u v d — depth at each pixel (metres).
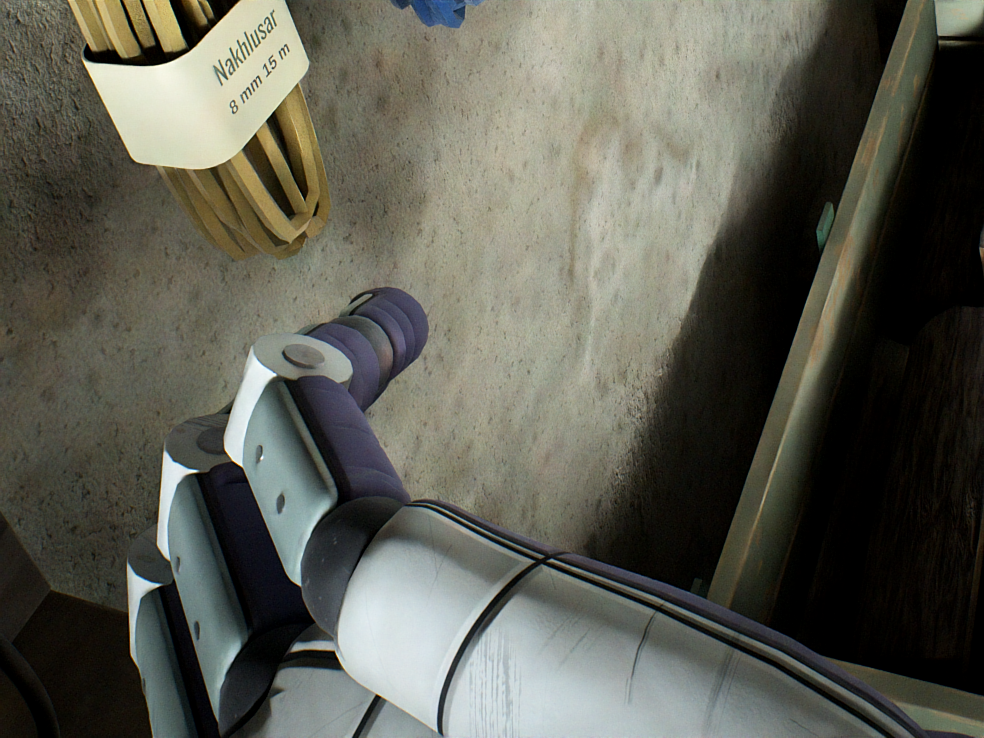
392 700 0.142
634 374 1.063
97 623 0.487
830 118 1.569
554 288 0.928
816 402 1.095
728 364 1.269
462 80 0.805
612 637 0.136
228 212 0.516
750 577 0.952
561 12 0.922
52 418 0.529
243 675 0.153
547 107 0.908
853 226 1.185
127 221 0.561
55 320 0.528
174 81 0.466
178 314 0.591
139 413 0.572
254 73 0.496
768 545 0.988
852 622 1.000
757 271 1.339
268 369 0.175
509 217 0.865
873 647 0.904
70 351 0.536
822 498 1.123
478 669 0.136
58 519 0.534
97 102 0.544
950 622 0.886
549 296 0.921
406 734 0.140
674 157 1.124
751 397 1.337
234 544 0.171
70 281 0.535
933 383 1.061
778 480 1.006
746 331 1.315
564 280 0.942
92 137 0.542
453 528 0.147
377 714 0.142
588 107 0.967
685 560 1.183
